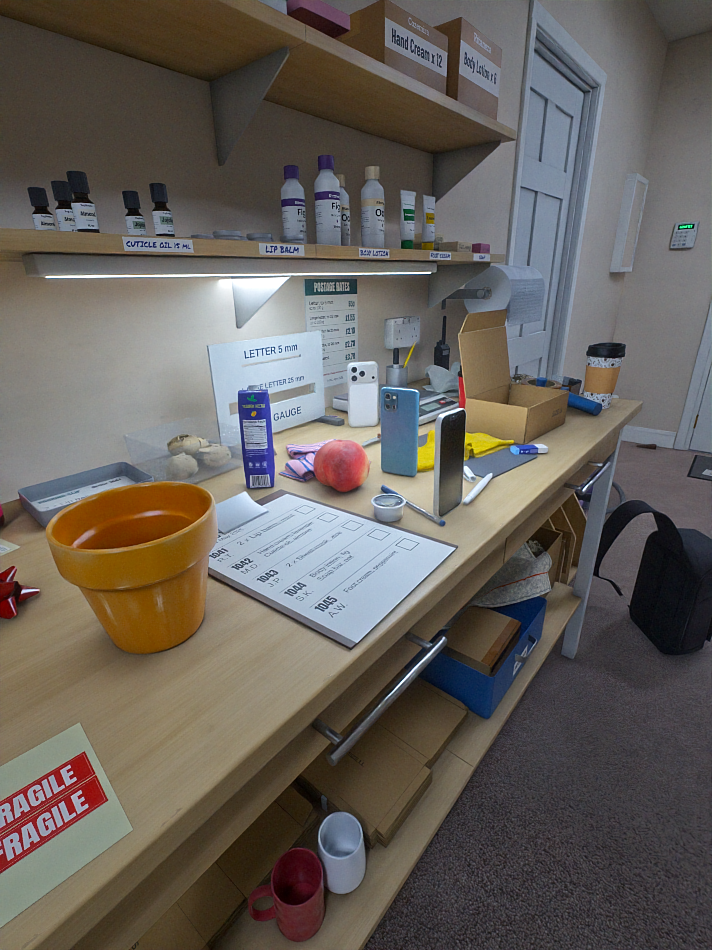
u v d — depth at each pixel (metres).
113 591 0.393
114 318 0.836
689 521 2.468
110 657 0.442
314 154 1.080
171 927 0.738
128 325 0.857
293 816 0.887
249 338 1.063
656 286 3.270
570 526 1.836
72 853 0.289
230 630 0.472
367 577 0.545
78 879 0.276
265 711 0.382
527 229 2.167
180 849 0.360
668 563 1.548
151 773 0.335
